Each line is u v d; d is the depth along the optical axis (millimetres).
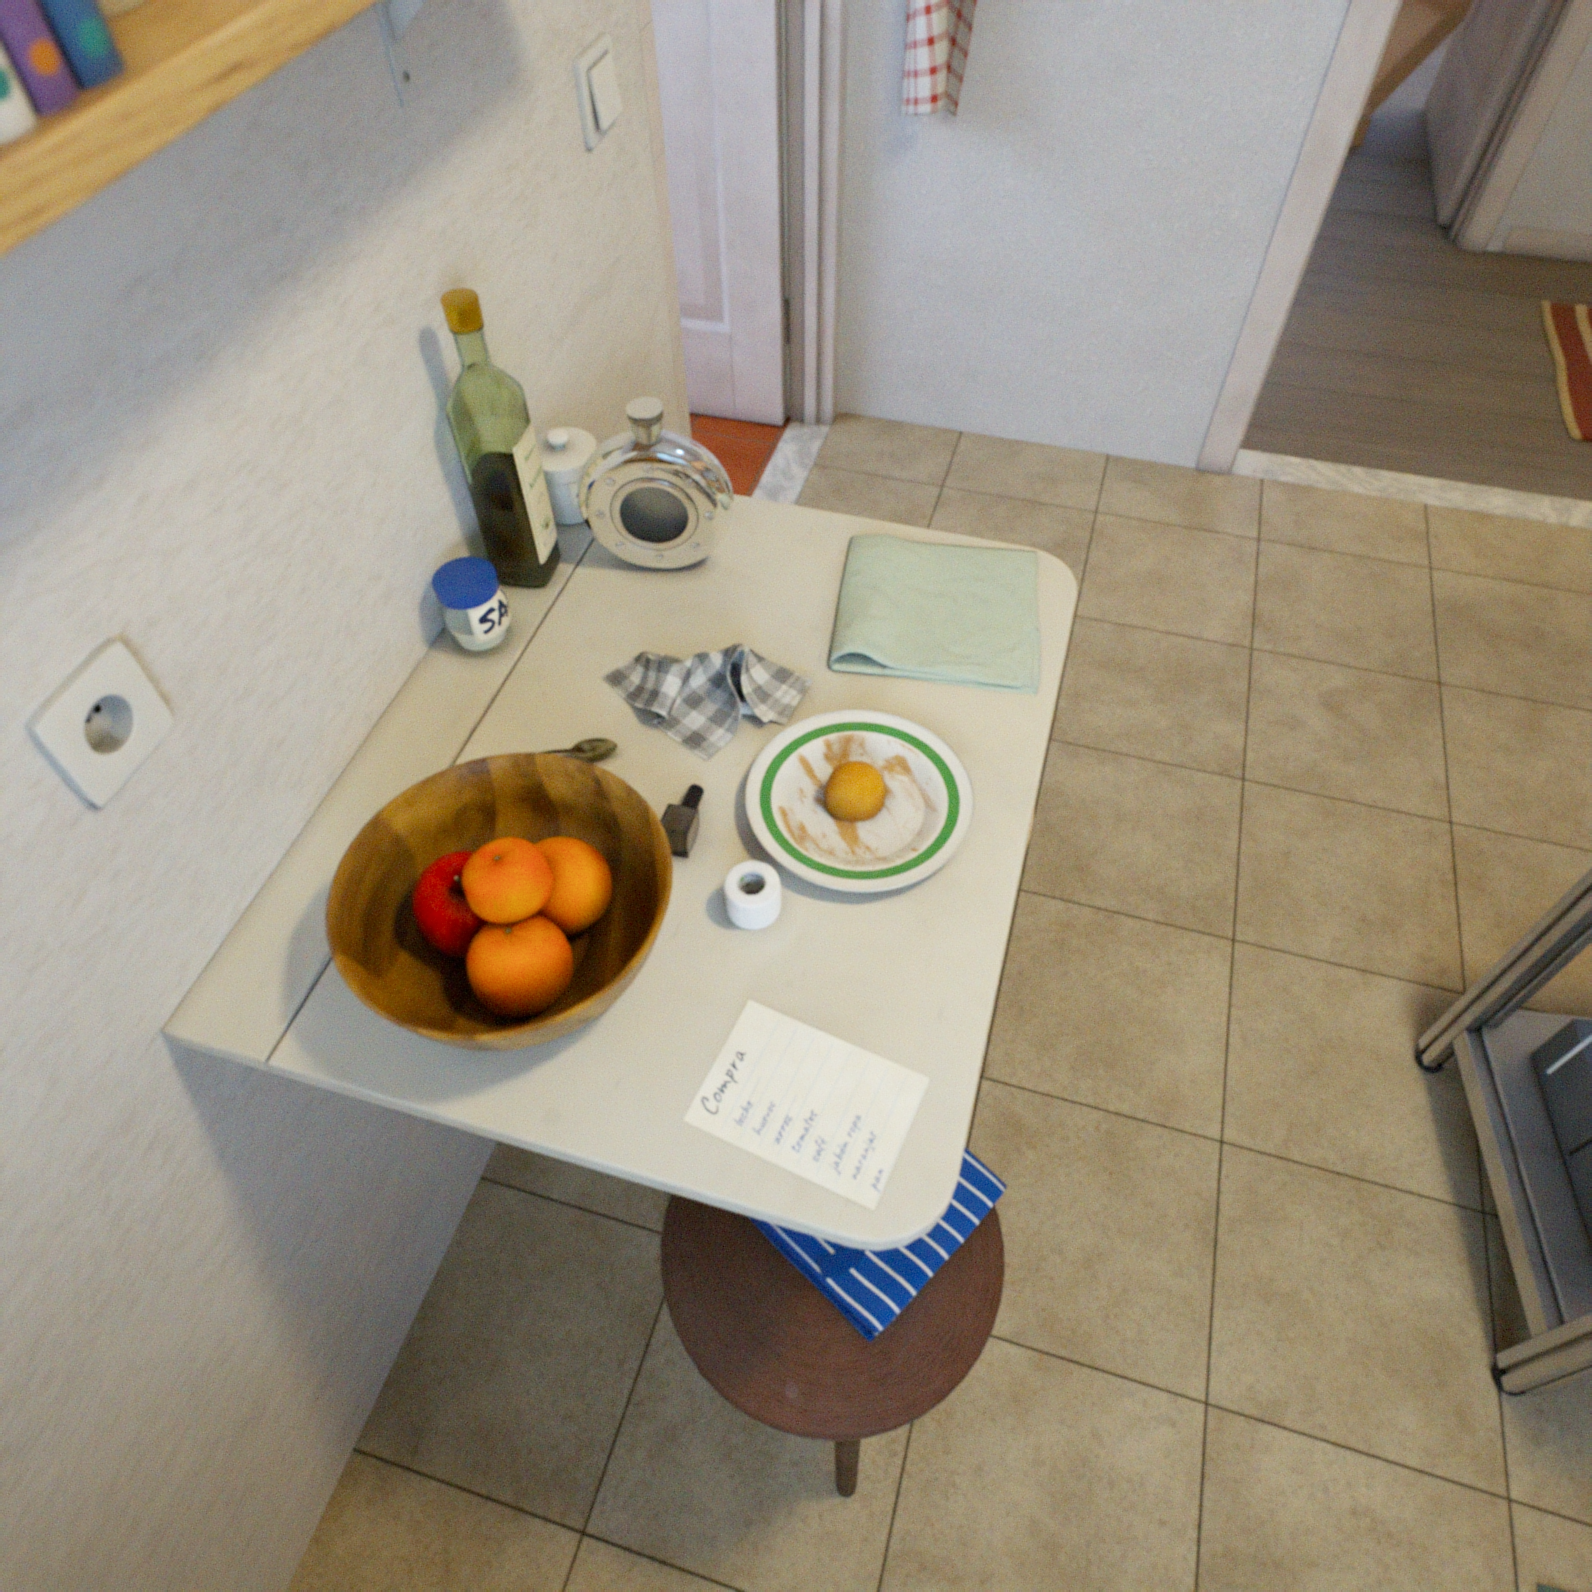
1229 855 1835
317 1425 1226
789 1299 999
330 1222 1153
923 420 2581
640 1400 1353
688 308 2419
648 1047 826
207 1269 966
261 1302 1061
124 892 774
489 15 960
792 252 2301
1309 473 2458
